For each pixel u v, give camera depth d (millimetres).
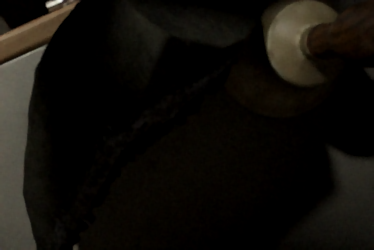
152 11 258
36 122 294
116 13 259
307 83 291
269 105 333
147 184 341
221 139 342
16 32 350
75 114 276
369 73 343
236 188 340
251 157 341
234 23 286
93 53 266
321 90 330
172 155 342
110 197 341
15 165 344
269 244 337
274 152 341
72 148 280
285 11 295
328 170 339
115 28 257
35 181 298
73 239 289
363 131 341
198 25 265
